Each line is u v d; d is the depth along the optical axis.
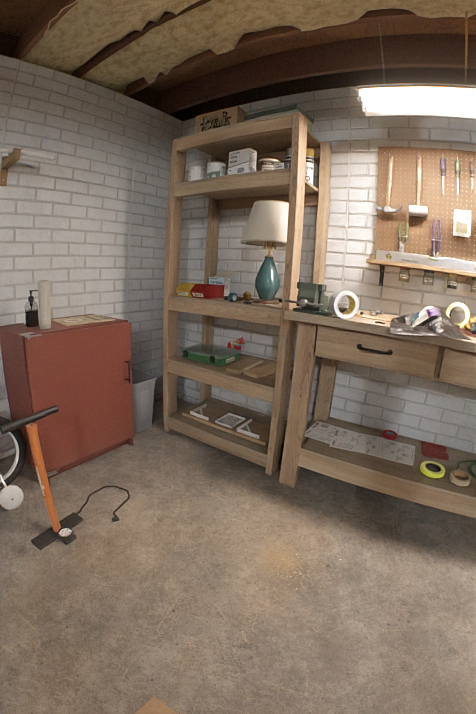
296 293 1.496
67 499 1.330
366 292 1.692
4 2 0.712
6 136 1.165
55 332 1.341
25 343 1.217
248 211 1.989
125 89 1.688
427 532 1.210
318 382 1.954
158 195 2.142
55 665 0.577
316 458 1.483
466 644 0.635
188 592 0.942
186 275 2.371
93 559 1.022
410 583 0.947
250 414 2.164
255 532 1.265
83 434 1.548
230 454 1.880
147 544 1.146
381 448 1.513
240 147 1.704
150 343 2.403
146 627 0.782
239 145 1.672
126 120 1.730
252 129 1.360
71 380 1.442
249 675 0.647
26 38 0.969
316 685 0.606
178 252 1.848
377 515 1.358
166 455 1.816
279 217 1.523
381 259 1.531
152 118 1.891
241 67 1.626
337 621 0.827
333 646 0.734
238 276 2.127
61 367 1.384
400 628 0.763
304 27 1.005
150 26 1.016
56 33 0.945
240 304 1.595
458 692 0.479
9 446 1.564
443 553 1.069
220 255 2.173
